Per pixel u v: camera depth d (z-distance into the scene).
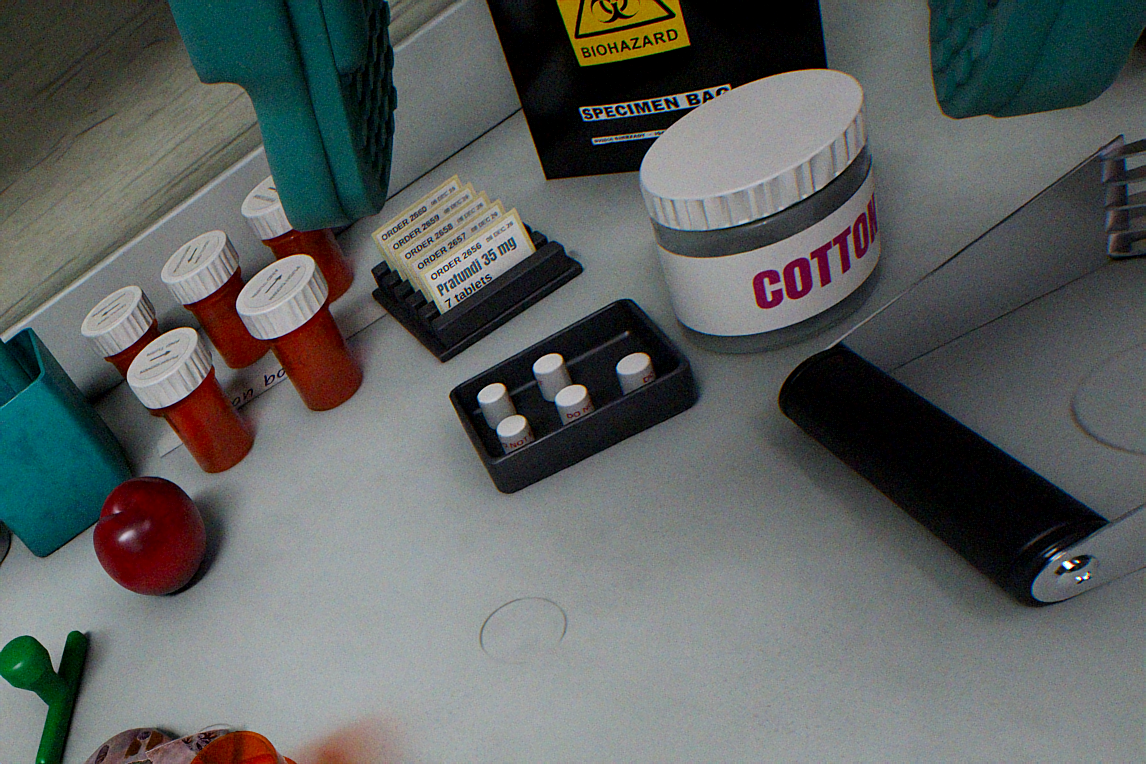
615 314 0.440
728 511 0.366
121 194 0.641
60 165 0.625
